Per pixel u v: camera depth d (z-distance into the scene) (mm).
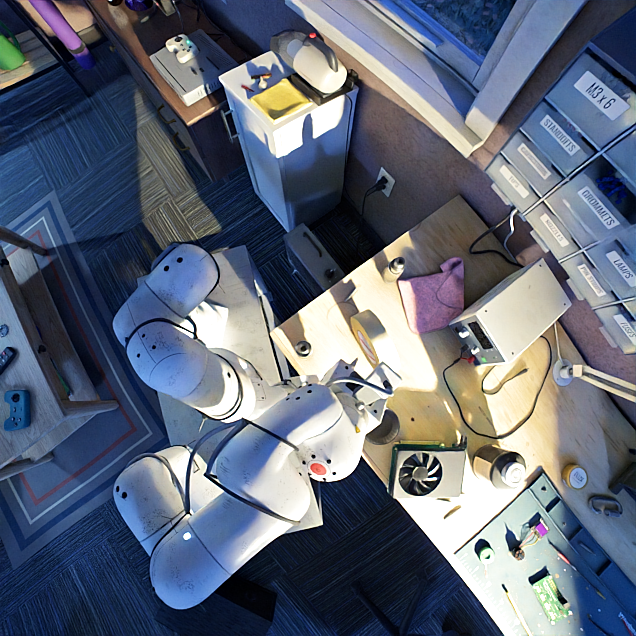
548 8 388
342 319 764
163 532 337
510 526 665
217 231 1601
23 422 943
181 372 364
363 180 1276
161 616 1087
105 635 1222
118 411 1423
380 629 1238
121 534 1305
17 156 1706
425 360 748
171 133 1724
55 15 1581
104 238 1594
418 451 666
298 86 852
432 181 919
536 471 694
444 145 774
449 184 862
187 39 1078
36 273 1418
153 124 1741
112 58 1865
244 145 1181
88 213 1624
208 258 442
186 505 345
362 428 423
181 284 415
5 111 1772
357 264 1575
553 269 704
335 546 1321
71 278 1548
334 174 1286
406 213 1166
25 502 1321
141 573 1272
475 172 744
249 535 302
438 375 741
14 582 1260
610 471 692
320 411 371
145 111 1763
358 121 1021
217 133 1240
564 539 657
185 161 1683
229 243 1589
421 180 961
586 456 699
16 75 1534
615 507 675
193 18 1218
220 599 1105
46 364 1100
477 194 790
